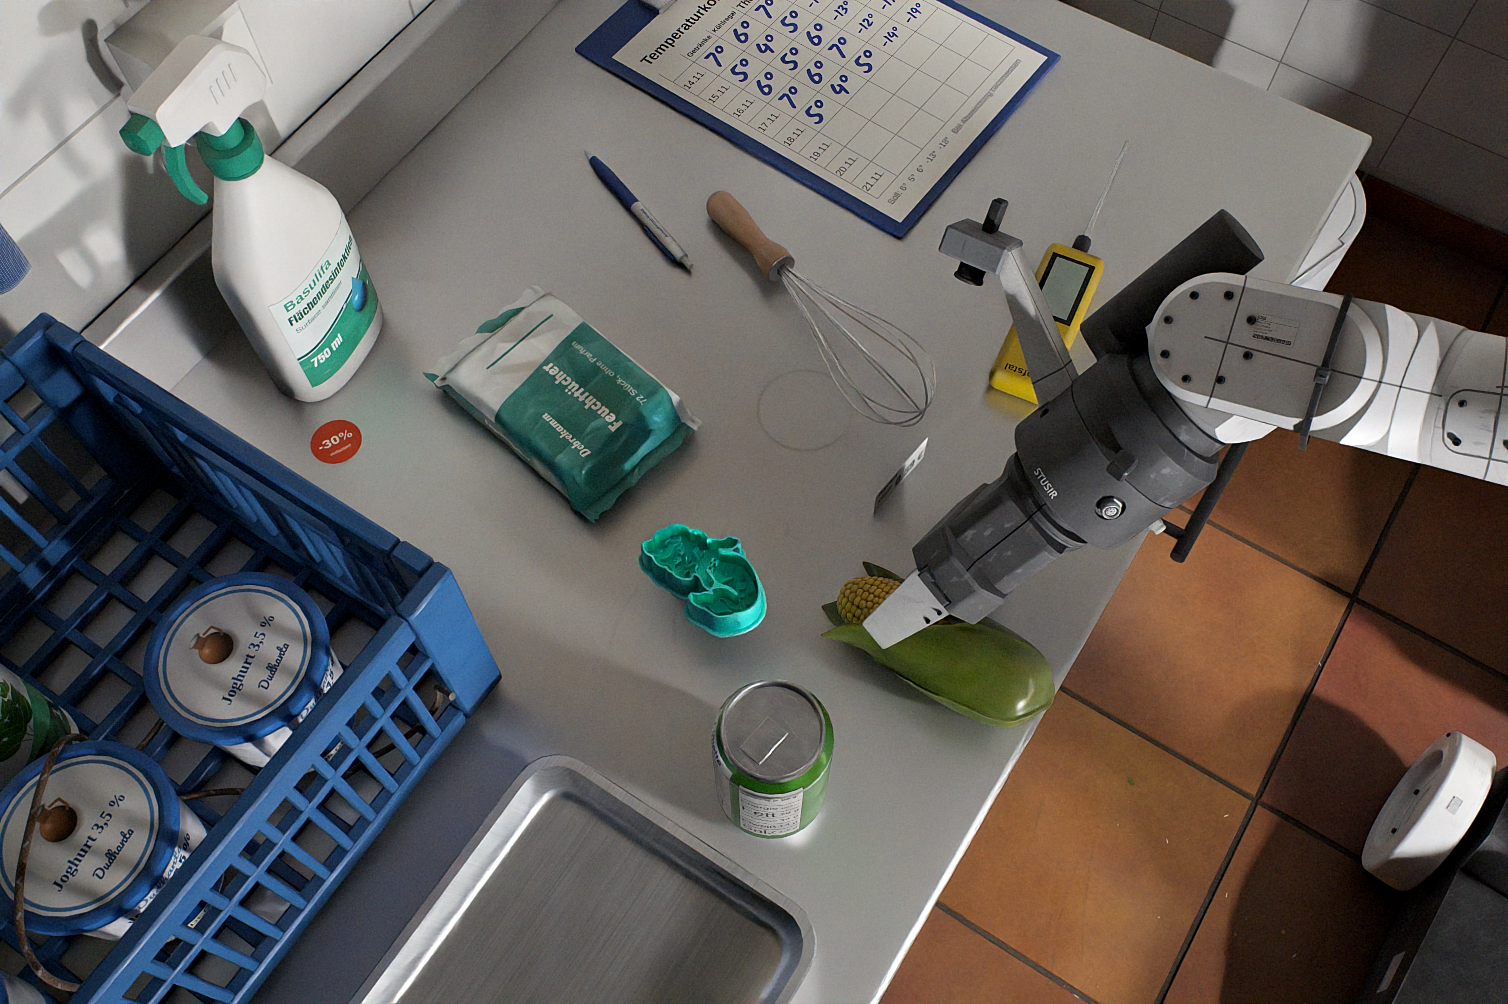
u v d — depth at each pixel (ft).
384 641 2.203
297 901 2.412
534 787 2.594
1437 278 6.862
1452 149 6.503
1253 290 2.078
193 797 2.599
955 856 2.590
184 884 2.022
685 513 2.935
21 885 2.148
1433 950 4.803
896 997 5.262
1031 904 5.425
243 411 3.060
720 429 3.033
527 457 2.923
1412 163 6.688
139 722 2.719
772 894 2.460
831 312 3.182
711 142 3.428
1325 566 6.115
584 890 2.558
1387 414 1.995
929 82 3.501
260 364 3.119
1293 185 3.356
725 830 2.613
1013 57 3.541
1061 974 5.300
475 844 2.504
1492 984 4.749
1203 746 5.725
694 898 2.550
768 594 2.845
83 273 2.775
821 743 2.305
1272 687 5.847
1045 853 5.519
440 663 2.411
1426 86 6.325
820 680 2.755
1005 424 3.037
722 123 3.440
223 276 2.693
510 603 2.837
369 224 3.309
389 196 3.350
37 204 2.592
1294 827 5.564
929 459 2.996
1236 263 2.252
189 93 2.324
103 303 2.864
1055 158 3.399
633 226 3.303
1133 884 5.460
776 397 3.072
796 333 3.154
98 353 2.468
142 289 2.896
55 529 2.812
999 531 2.400
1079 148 3.414
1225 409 2.113
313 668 2.353
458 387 2.957
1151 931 5.374
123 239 2.823
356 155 3.237
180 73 2.321
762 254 3.158
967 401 3.066
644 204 3.335
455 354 3.066
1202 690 5.842
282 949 2.441
